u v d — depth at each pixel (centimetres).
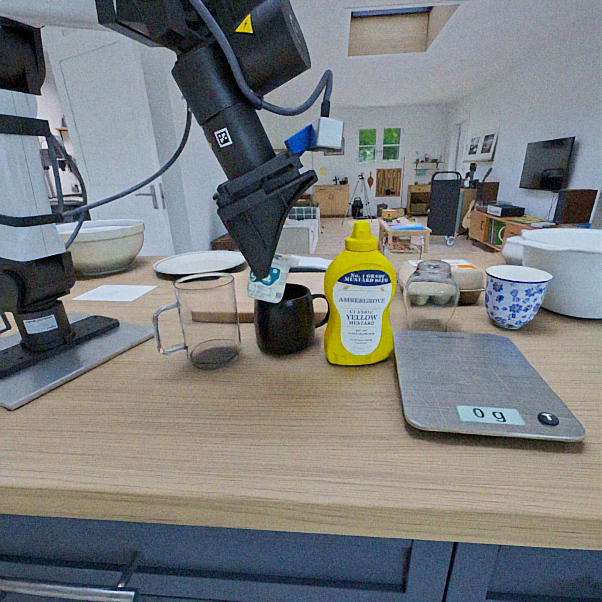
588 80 355.0
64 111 253.9
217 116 31.3
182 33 28.3
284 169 36.5
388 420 37.1
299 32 30.0
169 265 98.1
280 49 27.7
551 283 58.0
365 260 41.7
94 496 30.2
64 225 100.6
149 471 31.5
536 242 58.1
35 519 35.3
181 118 270.2
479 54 446.0
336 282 43.1
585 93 359.4
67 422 38.2
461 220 609.5
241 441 34.8
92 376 46.8
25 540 38.2
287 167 36.5
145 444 34.7
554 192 394.8
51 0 31.4
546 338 53.4
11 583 33.1
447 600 34.9
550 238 69.1
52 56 239.9
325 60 451.3
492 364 43.5
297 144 34.9
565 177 378.2
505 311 54.5
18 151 40.6
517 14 329.9
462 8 311.9
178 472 31.4
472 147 655.0
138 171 237.6
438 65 488.7
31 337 49.6
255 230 33.9
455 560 32.5
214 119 31.4
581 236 67.8
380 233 513.9
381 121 821.0
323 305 63.0
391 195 881.1
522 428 32.8
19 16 33.9
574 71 376.3
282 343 49.3
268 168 33.0
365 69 497.7
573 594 34.2
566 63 389.7
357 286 43.1
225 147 32.6
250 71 29.0
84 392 43.4
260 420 37.7
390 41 428.3
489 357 45.1
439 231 534.7
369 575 35.6
